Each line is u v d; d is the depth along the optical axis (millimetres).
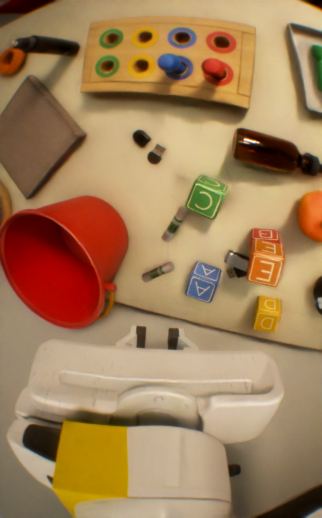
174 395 166
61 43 232
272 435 306
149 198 371
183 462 106
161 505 81
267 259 276
